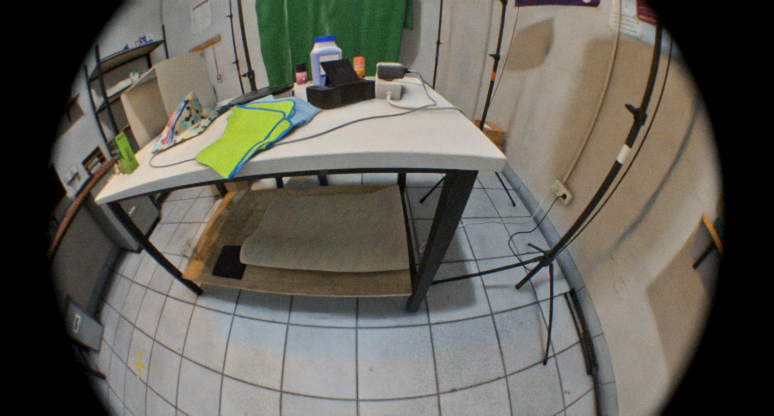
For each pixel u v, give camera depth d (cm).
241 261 66.7
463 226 114.2
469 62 155.5
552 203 102.7
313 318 76.2
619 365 32.6
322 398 53.2
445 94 183.3
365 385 58.4
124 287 59.7
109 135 53.5
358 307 81.1
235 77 145.3
